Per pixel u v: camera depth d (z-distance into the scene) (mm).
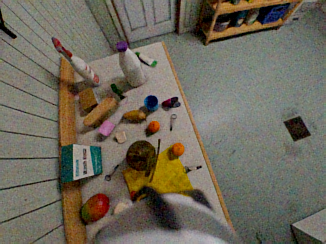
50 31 575
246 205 1194
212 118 1483
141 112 541
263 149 1344
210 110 1514
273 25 1737
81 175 387
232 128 1434
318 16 1935
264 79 1602
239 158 1332
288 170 1263
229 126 1443
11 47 362
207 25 1762
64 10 744
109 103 535
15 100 346
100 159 519
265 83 1584
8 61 345
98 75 665
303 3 1527
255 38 1823
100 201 420
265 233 1108
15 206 272
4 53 336
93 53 1075
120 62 482
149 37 1915
